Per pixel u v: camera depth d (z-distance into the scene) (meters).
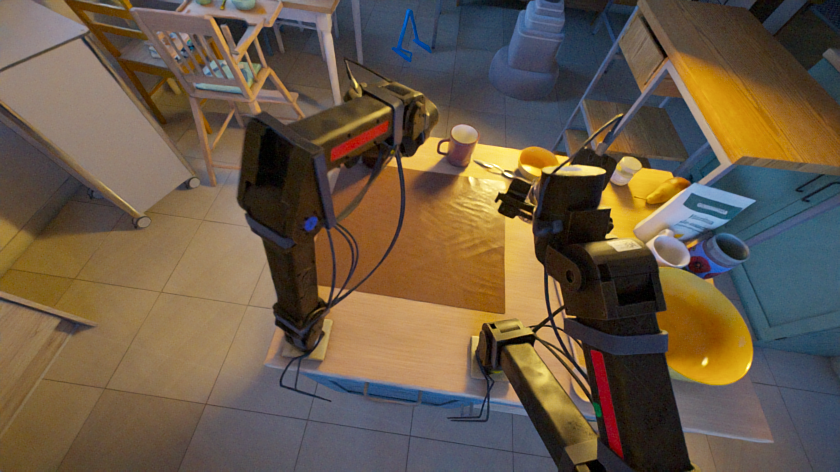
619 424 0.266
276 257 0.403
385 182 0.875
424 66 2.728
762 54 1.222
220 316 1.538
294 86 2.470
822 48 3.408
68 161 1.317
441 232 0.804
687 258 0.697
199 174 1.969
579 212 0.307
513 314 0.707
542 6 2.166
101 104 1.330
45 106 1.187
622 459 0.267
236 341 1.485
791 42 3.430
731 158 0.940
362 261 0.747
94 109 1.317
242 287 1.620
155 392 1.358
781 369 1.596
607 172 0.371
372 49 2.806
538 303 0.725
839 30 3.660
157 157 1.630
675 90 1.333
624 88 2.767
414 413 1.384
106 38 1.707
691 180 2.226
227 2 1.573
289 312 0.510
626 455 0.262
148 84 2.202
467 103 2.510
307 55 2.692
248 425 1.320
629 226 0.856
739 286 1.726
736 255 0.707
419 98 0.469
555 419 0.389
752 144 0.937
